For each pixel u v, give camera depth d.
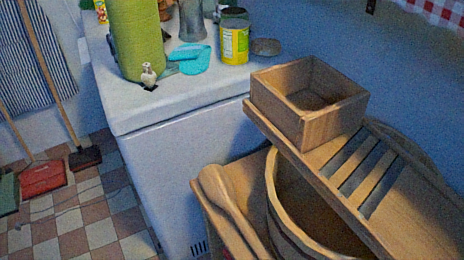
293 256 0.494
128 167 0.714
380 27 0.622
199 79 0.705
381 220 0.425
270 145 0.939
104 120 1.710
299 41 0.911
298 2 0.845
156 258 1.198
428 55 0.535
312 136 0.519
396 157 0.526
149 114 0.638
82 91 1.529
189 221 0.966
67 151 1.681
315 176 0.485
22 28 1.133
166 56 0.796
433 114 0.569
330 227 0.623
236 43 0.712
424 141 0.611
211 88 0.687
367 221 0.409
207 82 0.694
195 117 0.712
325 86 0.646
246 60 0.760
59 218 1.327
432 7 0.275
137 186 0.762
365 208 0.443
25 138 1.482
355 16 0.676
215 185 0.665
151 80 0.650
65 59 1.332
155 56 0.667
